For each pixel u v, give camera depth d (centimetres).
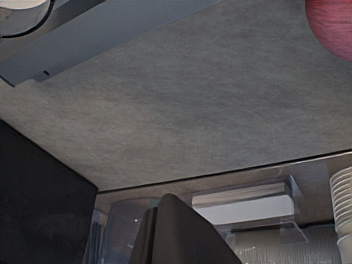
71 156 51.9
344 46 21.0
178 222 5.6
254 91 36.4
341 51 21.7
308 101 36.9
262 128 41.7
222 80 35.5
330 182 53.2
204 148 46.6
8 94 40.5
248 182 55.9
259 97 37.1
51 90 39.2
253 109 38.9
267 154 46.5
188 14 28.8
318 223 69.0
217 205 57.9
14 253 42.3
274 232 70.3
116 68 35.4
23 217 45.0
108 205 69.8
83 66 35.6
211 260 5.4
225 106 39.0
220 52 32.4
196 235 5.7
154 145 47.1
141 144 47.2
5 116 44.6
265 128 41.7
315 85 34.7
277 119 40.0
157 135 45.0
